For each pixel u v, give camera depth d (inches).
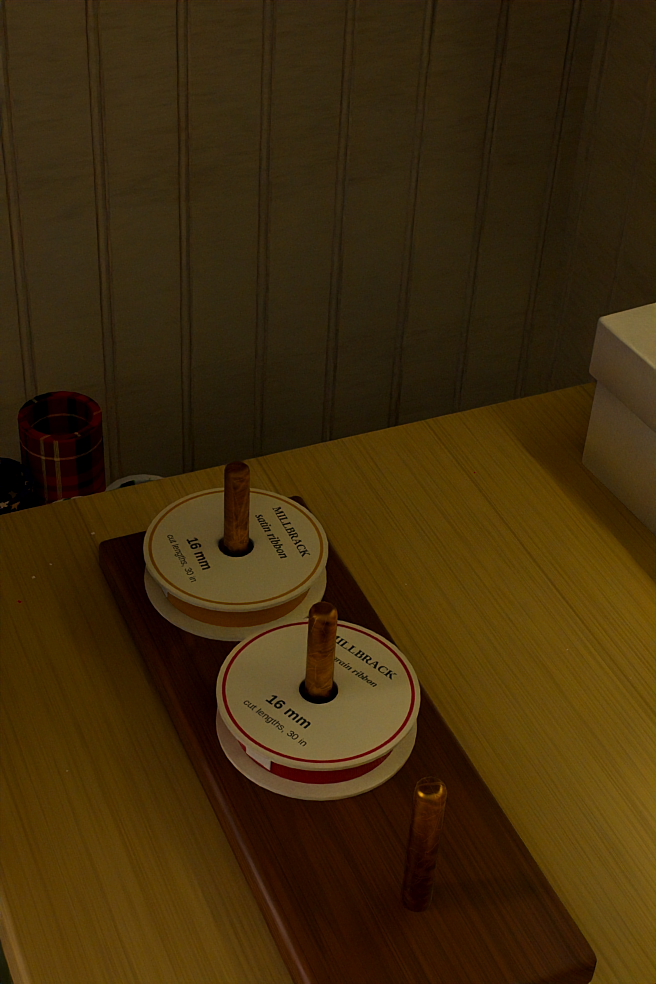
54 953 23.78
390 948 23.15
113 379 49.64
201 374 50.87
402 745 26.18
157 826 25.75
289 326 51.14
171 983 23.47
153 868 25.09
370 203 49.46
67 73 42.72
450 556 31.37
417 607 30.16
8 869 24.95
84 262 46.55
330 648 25.26
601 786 26.85
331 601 28.96
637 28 46.92
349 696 26.00
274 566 28.45
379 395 54.60
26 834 25.50
